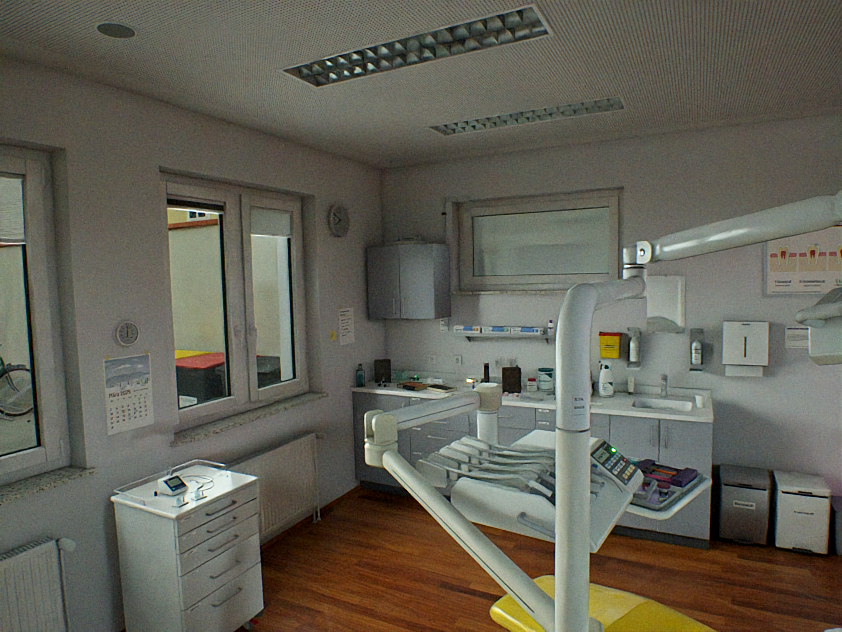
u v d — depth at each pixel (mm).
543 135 3836
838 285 3413
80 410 2541
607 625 1667
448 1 1917
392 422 1665
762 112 3322
